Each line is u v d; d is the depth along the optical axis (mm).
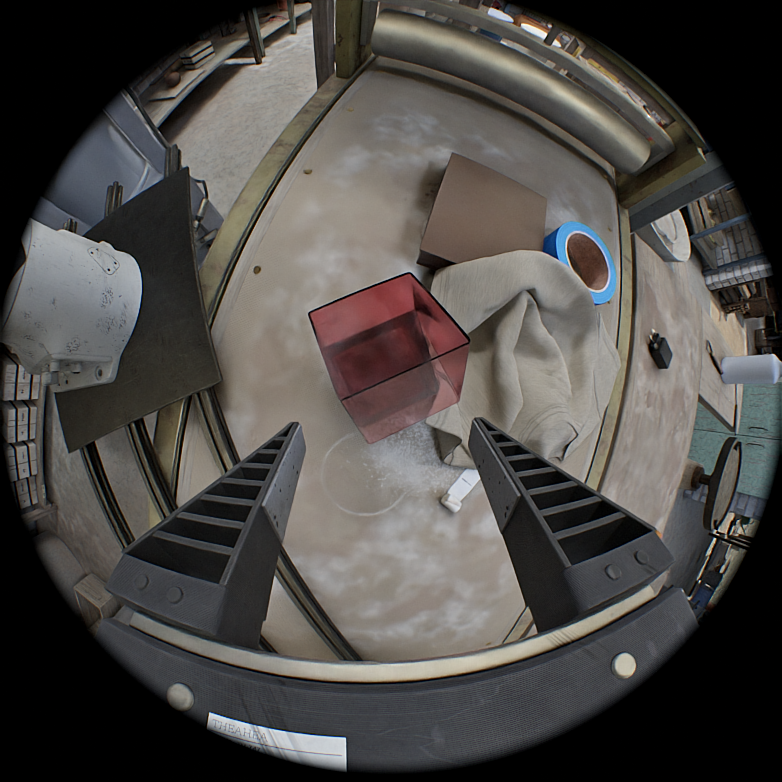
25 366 123
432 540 278
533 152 308
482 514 286
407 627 273
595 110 217
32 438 676
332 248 268
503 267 230
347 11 151
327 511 264
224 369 252
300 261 263
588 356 286
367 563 268
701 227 1255
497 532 289
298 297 263
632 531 55
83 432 197
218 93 969
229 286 254
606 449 328
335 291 268
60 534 787
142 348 213
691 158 167
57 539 761
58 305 115
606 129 233
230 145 999
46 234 87
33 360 118
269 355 258
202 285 259
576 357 296
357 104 272
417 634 275
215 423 231
